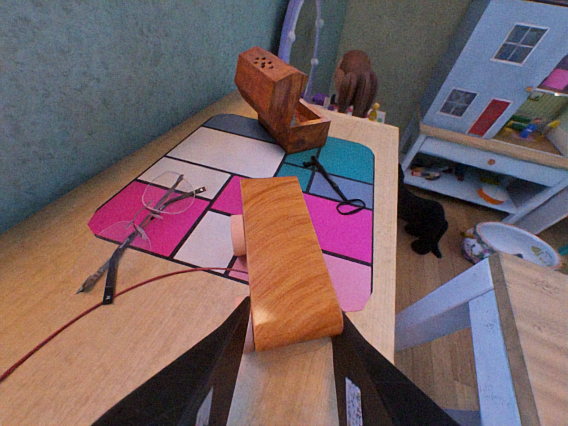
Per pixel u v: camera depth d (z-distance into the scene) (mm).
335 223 228
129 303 158
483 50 987
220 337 78
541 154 1176
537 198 1299
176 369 63
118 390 127
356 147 336
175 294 166
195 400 55
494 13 903
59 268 170
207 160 276
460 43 1067
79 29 204
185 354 69
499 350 174
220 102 395
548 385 142
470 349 953
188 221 210
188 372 62
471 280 235
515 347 161
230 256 190
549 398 137
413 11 1230
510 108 1096
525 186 1532
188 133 316
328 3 930
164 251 187
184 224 207
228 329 83
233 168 271
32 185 208
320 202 247
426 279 1161
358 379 75
